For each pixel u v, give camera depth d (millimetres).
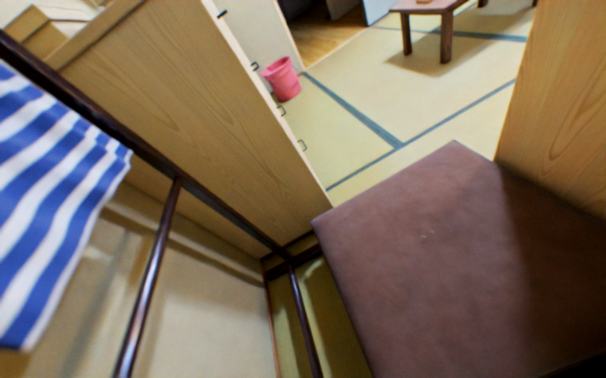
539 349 356
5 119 245
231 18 1907
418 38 1641
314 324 745
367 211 661
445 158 649
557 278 394
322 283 821
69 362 310
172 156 553
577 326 352
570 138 417
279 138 605
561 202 465
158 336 435
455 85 1141
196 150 561
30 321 177
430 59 1396
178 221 660
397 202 632
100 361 340
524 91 447
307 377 662
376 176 1015
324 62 2269
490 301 414
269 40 2091
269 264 992
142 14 373
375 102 1388
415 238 555
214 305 610
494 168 569
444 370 389
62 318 327
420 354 417
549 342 356
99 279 397
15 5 550
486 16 1398
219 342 559
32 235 204
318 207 856
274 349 737
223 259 760
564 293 378
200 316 549
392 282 513
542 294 389
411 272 510
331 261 629
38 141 262
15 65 301
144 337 412
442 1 1097
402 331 451
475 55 1214
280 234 903
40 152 251
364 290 530
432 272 490
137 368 377
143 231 533
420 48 1538
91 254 407
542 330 364
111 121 382
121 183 550
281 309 833
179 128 513
